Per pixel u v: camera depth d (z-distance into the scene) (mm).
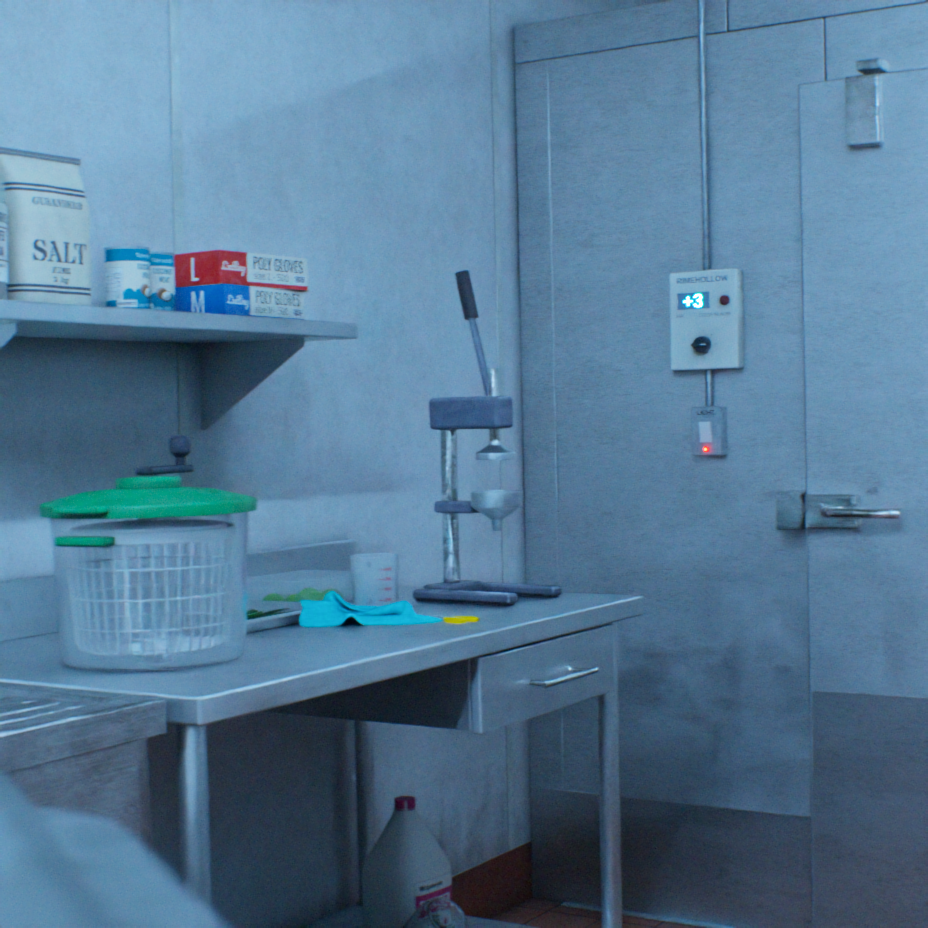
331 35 3632
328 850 3605
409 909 3234
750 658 4017
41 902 245
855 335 3768
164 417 3168
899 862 3752
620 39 4145
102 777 2073
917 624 3714
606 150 4176
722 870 4072
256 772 3397
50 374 2916
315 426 3576
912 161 3685
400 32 3864
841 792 3820
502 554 4246
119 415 3063
